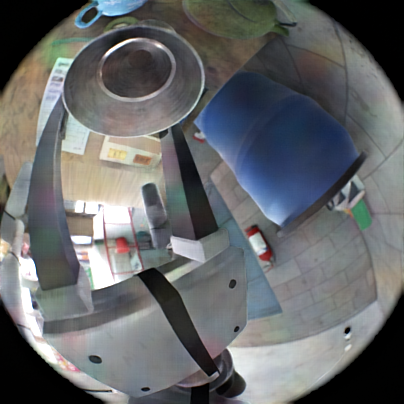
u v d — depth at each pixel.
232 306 0.074
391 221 0.151
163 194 0.827
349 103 0.166
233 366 0.051
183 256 0.078
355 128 0.217
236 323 0.077
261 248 1.223
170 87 0.056
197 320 0.054
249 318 1.303
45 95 0.094
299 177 0.271
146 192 0.668
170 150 0.071
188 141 1.403
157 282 0.053
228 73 0.246
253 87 0.357
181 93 0.054
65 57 0.064
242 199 1.613
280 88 0.317
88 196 0.570
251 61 0.439
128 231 2.377
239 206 1.634
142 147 0.335
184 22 0.112
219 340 0.063
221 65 0.224
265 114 0.313
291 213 0.328
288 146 0.282
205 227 0.073
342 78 0.116
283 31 0.082
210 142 0.646
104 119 0.053
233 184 1.719
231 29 0.099
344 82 0.121
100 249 2.240
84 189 0.527
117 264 2.292
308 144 0.246
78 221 0.938
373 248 0.400
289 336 0.838
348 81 0.103
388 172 0.126
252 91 0.355
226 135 0.458
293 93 0.297
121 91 0.053
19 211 0.186
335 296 0.660
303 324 0.793
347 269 0.658
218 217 1.964
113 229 2.119
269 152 0.325
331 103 0.256
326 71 0.150
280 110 0.284
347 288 0.586
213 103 0.475
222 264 0.071
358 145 0.256
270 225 1.342
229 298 0.072
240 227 1.596
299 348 0.570
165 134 0.071
